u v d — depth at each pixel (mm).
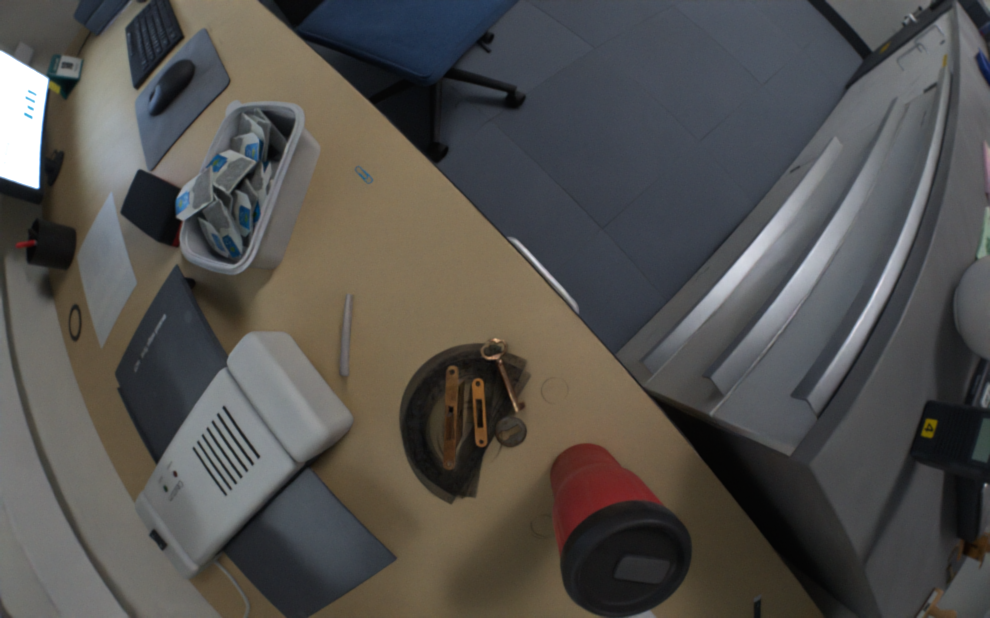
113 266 370
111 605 181
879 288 237
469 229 368
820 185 634
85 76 394
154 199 330
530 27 1142
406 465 360
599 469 268
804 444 221
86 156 382
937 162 242
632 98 1128
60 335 367
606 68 1133
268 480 283
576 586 184
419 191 370
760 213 903
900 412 199
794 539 414
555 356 363
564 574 190
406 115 1131
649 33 1139
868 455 199
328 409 315
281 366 296
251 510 286
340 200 370
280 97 376
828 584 383
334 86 376
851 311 254
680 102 1127
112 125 383
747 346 405
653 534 192
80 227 376
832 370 235
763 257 643
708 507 356
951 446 150
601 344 364
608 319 1103
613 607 187
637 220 1113
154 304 332
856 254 351
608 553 192
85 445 326
